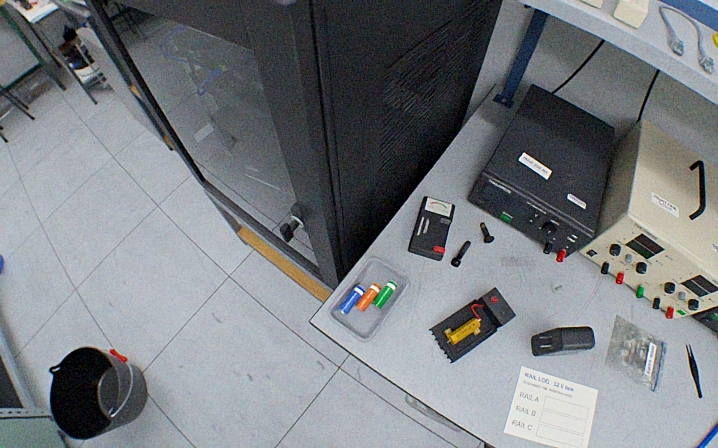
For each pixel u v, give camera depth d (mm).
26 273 1220
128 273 1257
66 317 1127
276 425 983
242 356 1107
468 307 463
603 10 309
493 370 427
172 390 1020
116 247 1322
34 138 1738
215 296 1226
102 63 1242
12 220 1380
